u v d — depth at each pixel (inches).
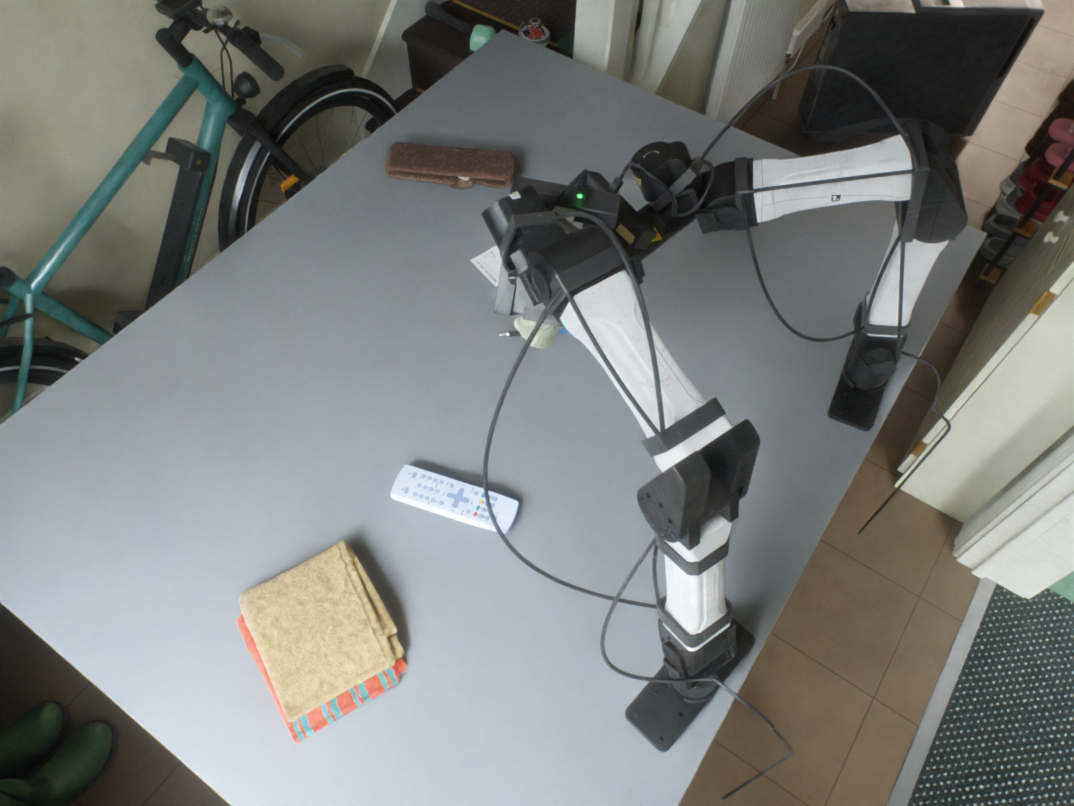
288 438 48.78
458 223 59.10
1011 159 114.64
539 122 65.59
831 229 59.45
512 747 39.42
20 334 78.96
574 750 39.40
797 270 57.14
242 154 73.97
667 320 54.42
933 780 69.89
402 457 48.20
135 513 45.89
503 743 39.51
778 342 53.55
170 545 44.86
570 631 42.60
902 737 71.74
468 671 41.37
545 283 29.35
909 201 37.61
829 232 59.27
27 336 63.30
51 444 48.25
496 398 50.67
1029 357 65.14
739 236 58.89
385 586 43.77
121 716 71.49
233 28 59.50
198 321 53.60
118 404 49.89
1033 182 95.46
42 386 84.08
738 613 43.32
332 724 39.85
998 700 73.68
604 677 41.33
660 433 27.55
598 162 63.06
